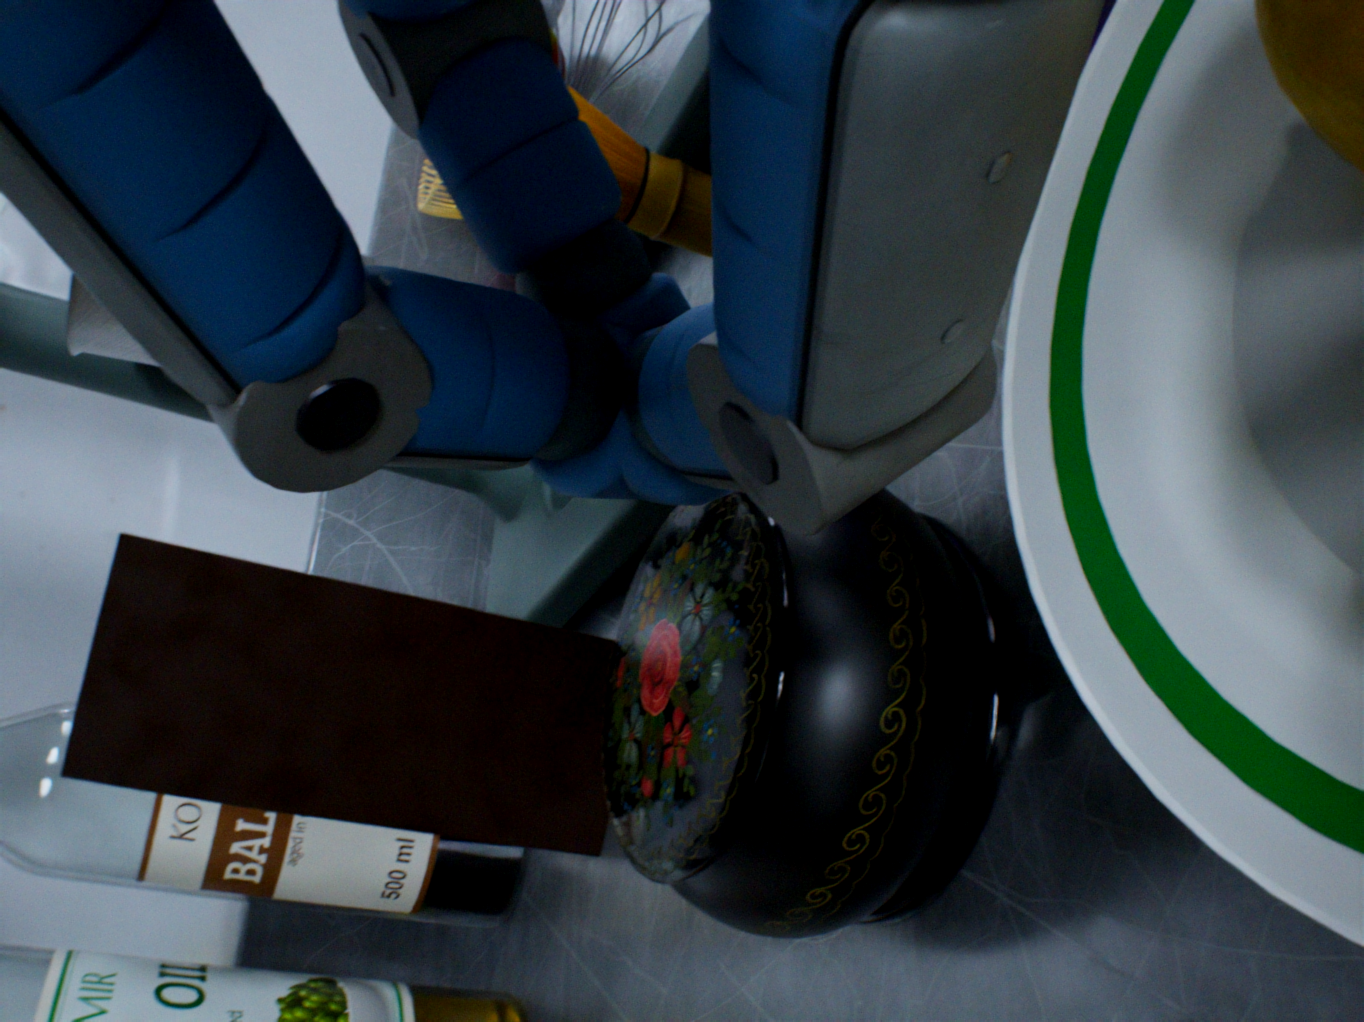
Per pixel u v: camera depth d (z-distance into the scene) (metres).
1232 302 0.174
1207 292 0.176
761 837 0.196
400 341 0.106
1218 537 0.159
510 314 0.124
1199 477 0.166
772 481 0.099
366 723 0.340
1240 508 0.160
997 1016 0.192
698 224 0.370
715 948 0.288
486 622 0.351
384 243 0.687
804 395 0.085
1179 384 0.174
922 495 0.250
